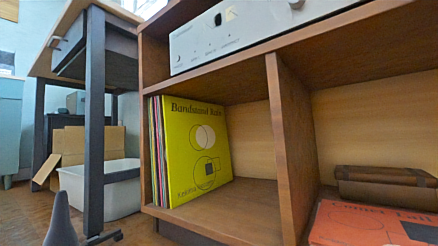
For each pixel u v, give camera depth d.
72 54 0.640
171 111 0.486
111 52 0.619
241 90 0.512
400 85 0.456
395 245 0.233
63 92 1.684
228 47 0.331
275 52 0.276
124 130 1.204
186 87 0.446
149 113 0.498
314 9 0.245
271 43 0.274
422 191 0.347
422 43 0.281
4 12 1.420
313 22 0.256
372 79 0.480
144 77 0.507
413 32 0.246
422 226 0.272
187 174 0.491
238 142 0.737
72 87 1.202
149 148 0.495
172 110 0.490
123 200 0.596
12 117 1.126
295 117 0.343
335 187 0.515
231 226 0.332
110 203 0.568
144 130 0.488
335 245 0.241
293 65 0.341
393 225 0.280
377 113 0.480
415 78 0.440
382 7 0.198
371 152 0.483
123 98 1.509
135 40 0.686
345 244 0.241
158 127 0.474
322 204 0.374
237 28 0.320
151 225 0.529
